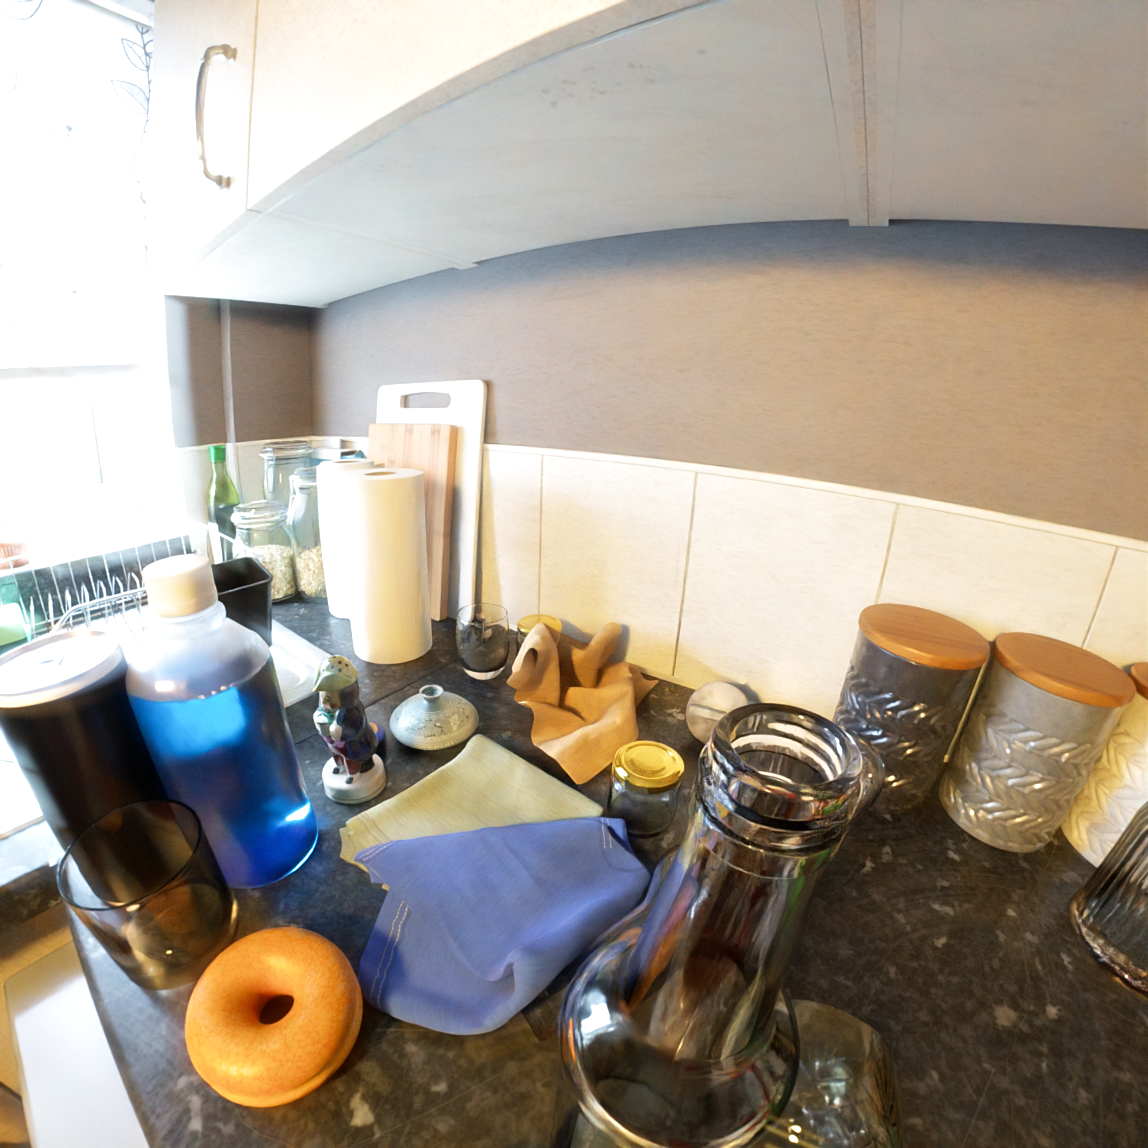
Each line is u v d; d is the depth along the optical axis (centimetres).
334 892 28.9
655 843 35.3
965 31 13.5
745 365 46.3
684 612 56.5
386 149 28.7
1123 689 25.3
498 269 59.2
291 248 47.9
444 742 43.5
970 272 32.5
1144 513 28.9
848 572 45.0
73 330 56.5
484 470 68.0
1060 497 32.8
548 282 55.9
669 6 15.6
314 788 38.4
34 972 22.3
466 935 25.9
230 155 36.0
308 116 28.4
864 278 37.7
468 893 28.3
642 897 30.4
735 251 43.4
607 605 62.2
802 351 42.9
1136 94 13.4
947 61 15.4
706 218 40.7
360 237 46.9
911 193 28.5
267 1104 15.1
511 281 58.7
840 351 40.9
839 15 14.4
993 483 36.0
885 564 42.9
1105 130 16.1
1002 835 30.6
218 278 55.1
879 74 17.5
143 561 71.8
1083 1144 12.7
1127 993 18.4
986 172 23.1
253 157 33.7
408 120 25.4
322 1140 15.0
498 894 28.5
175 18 38.7
